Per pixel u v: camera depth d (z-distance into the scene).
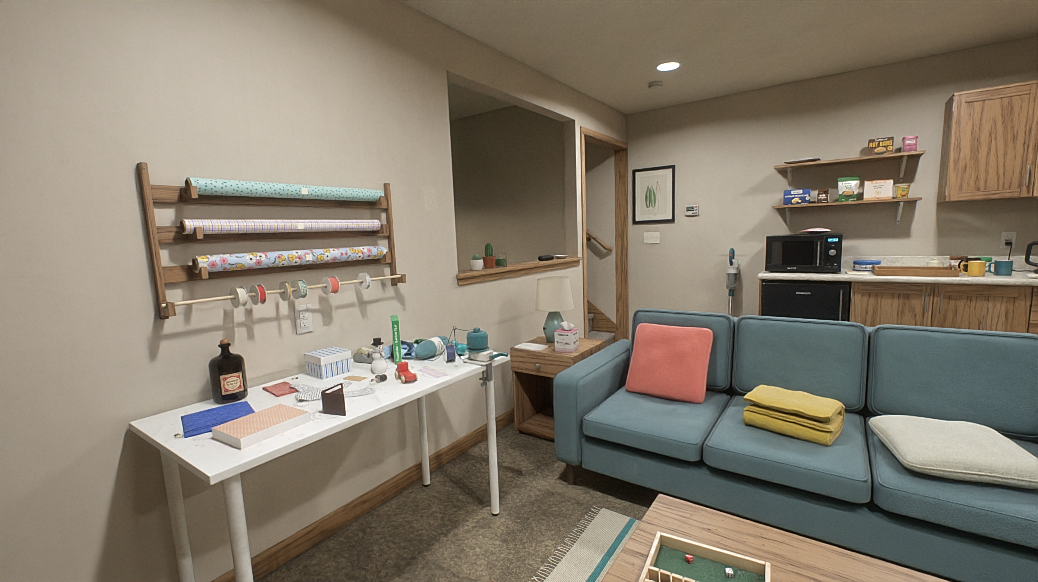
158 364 1.471
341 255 1.895
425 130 2.365
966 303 2.852
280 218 1.771
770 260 3.549
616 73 3.325
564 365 2.628
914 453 1.503
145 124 1.416
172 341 1.499
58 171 1.263
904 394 1.904
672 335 2.370
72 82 1.278
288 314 1.814
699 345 2.288
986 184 2.926
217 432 1.245
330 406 1.397
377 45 2.100
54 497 1.286
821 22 2.607
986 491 1.421
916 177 3.341
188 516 1.560
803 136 3.707
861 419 2.010
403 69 2.230
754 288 4.062
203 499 1.595
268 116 1.717
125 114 1.375
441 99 2.449
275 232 1.739
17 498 1.227
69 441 1.306
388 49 2.152
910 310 3.013
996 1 2.434
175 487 1.437
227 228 1.542
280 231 1.700
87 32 1.299
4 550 1.212
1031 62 2.947
